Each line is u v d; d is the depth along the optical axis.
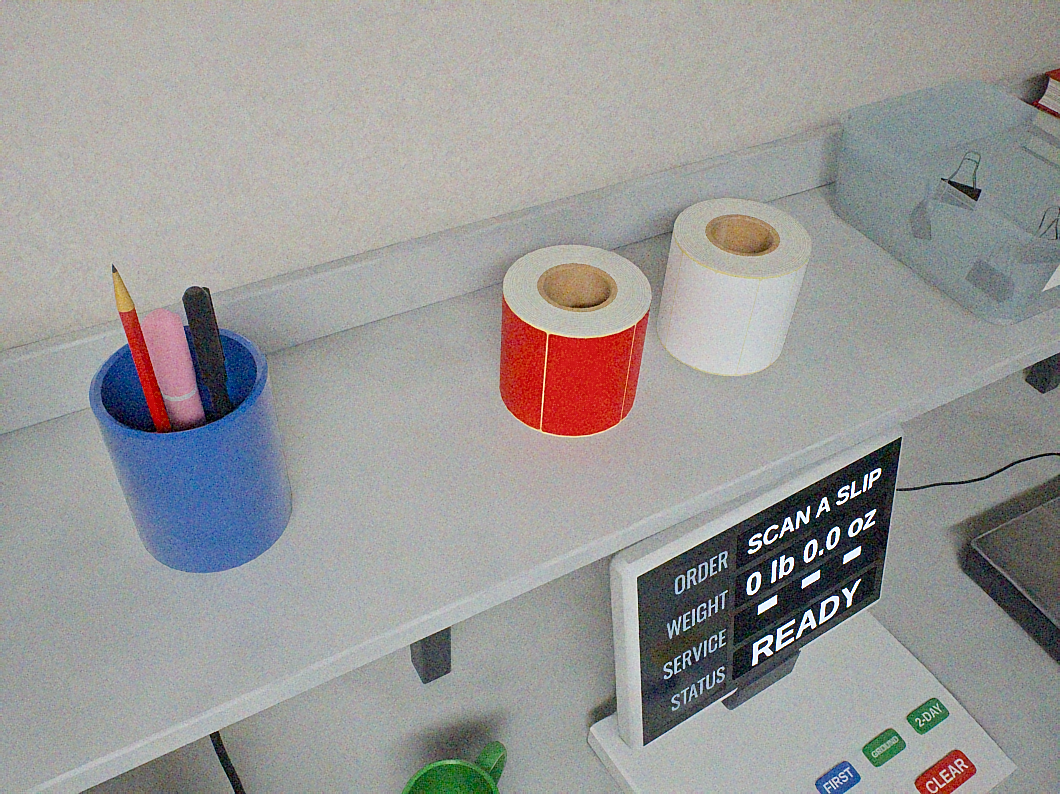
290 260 0.612
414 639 0.481
